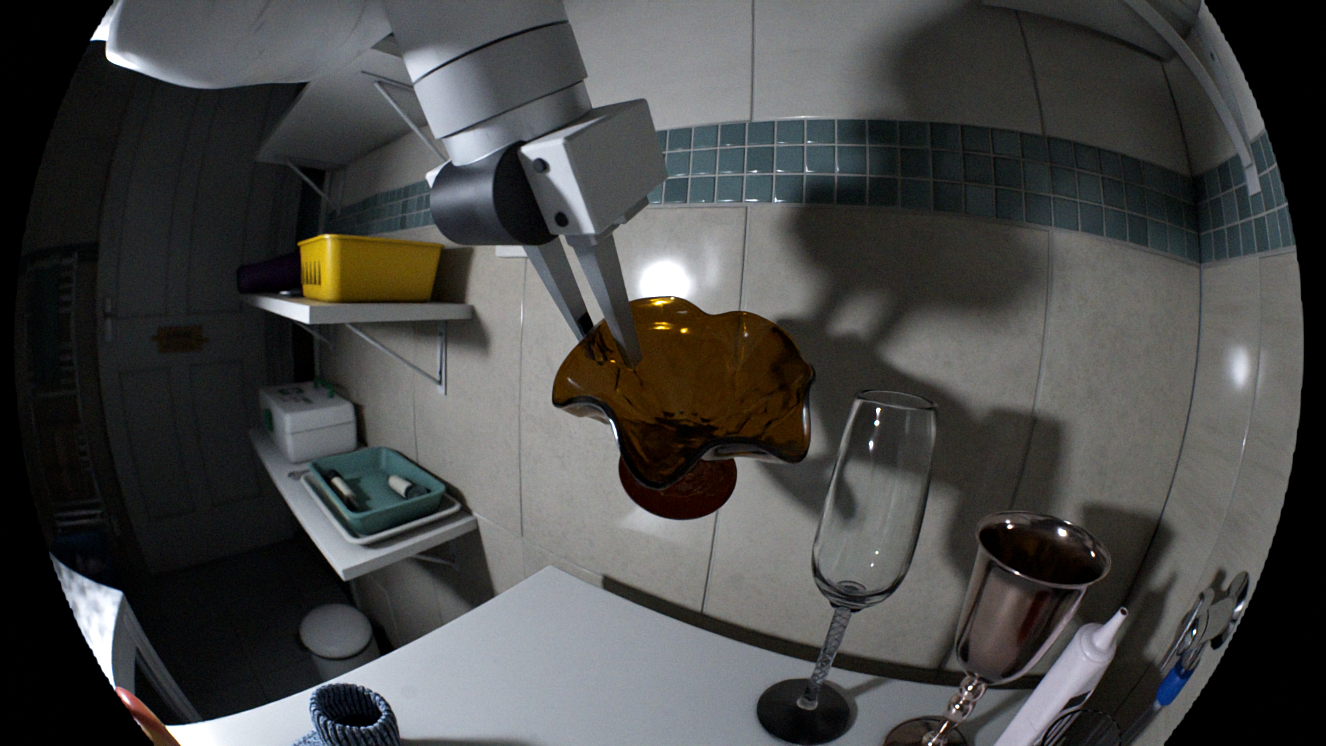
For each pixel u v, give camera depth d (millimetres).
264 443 632
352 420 698
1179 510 147
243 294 604
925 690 230
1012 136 242
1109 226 206
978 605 153
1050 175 231
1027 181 241
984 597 150
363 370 724
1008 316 261
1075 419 232
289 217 1324
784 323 349
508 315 503
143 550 645
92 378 561
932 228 286
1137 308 197
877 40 285
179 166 797
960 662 156
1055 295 239
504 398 515
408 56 134
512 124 153
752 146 351
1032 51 216
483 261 522
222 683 498
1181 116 129
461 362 555
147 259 750
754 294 360
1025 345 255
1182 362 170
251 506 1194
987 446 272
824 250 329
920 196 288
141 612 450
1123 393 207
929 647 288
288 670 717
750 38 340
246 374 1201
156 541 725
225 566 994
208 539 974
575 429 462
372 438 727
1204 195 126
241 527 1135
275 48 79
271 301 443
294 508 468
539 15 136
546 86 150
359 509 502
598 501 454
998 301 264
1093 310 221
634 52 400
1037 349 250
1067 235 229
